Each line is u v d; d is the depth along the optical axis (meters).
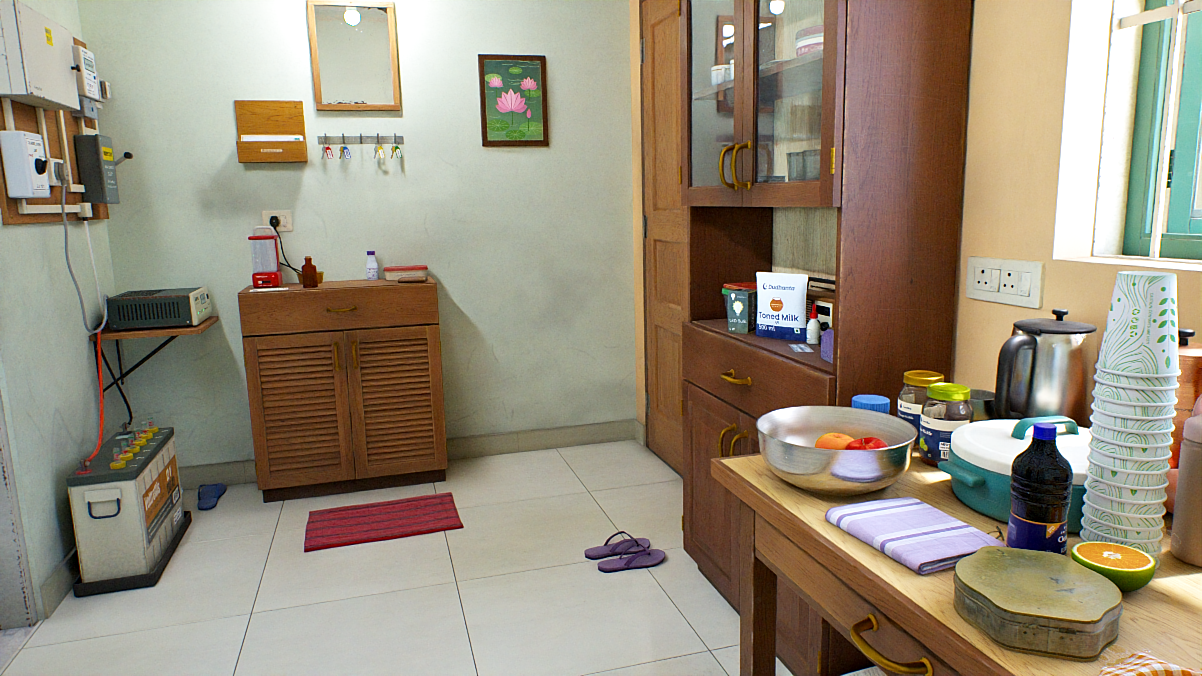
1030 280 1.470
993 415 1.277
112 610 2.343
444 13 3.320
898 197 1.583
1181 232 1.397
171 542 2.699
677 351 3.284
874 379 1.637
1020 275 1.492
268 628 2.220
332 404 3.134
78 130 2.820
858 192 1.556
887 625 0.913
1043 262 1.447
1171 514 1.032
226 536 2.849
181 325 2.938
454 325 3.544
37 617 2.293
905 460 1.100
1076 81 1.379
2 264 2.205
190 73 3.095
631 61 3.559
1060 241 1.426
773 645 1.279
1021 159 1.480
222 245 3.226
